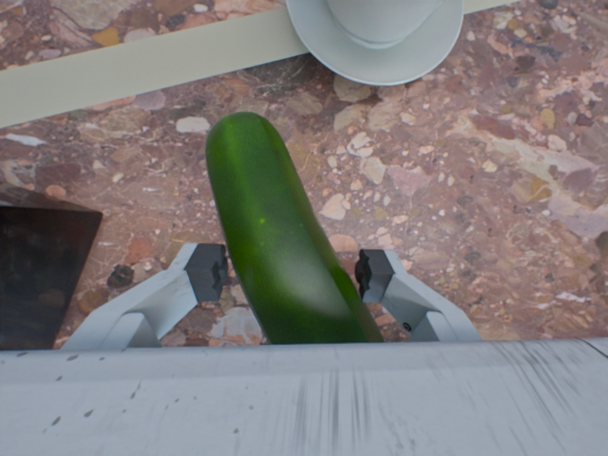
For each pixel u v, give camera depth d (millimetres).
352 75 114
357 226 130
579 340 59
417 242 132
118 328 55
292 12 112
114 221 120
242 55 129
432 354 51
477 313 133
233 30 130
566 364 52
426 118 136
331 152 131
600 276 140
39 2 122
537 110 142
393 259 90
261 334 123
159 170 123
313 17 117
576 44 147
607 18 149
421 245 132
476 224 136
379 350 51
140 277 120
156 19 127
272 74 130
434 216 134
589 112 145
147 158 123
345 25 108
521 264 137
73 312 117
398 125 135
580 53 147
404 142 135
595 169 143
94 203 120
